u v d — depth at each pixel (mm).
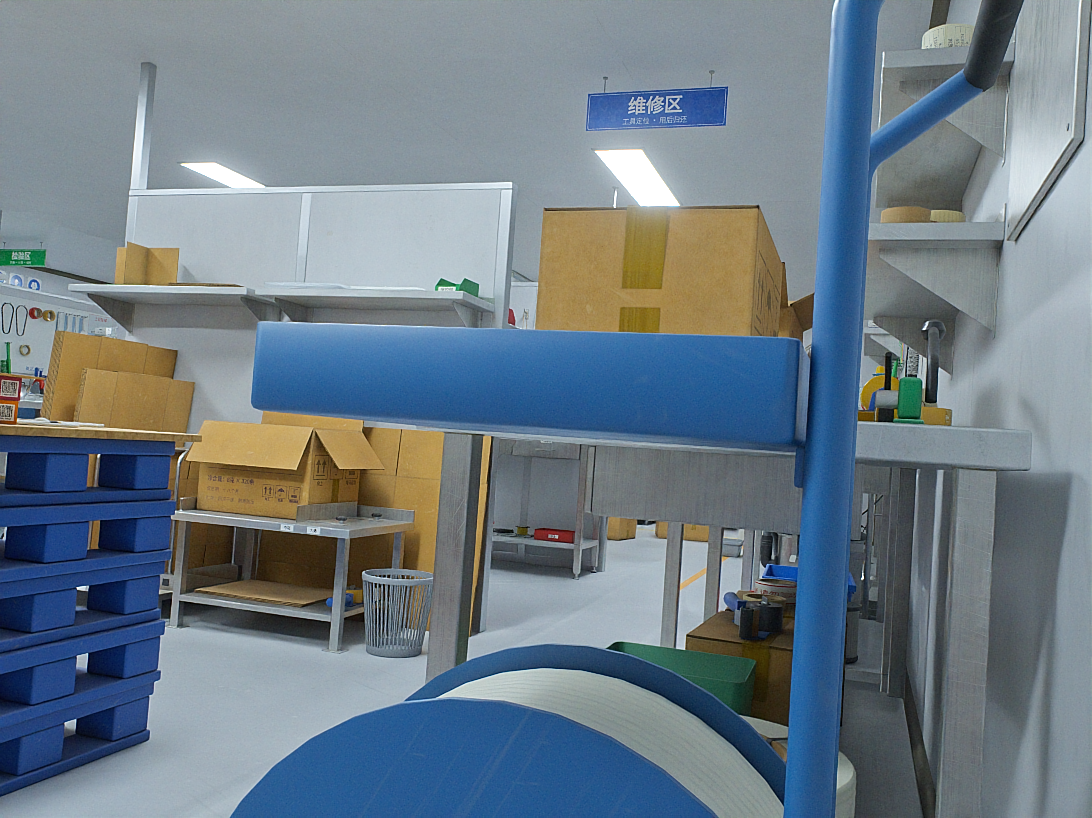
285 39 4065
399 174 6030
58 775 1982
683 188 5891
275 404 529
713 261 1091
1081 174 974
